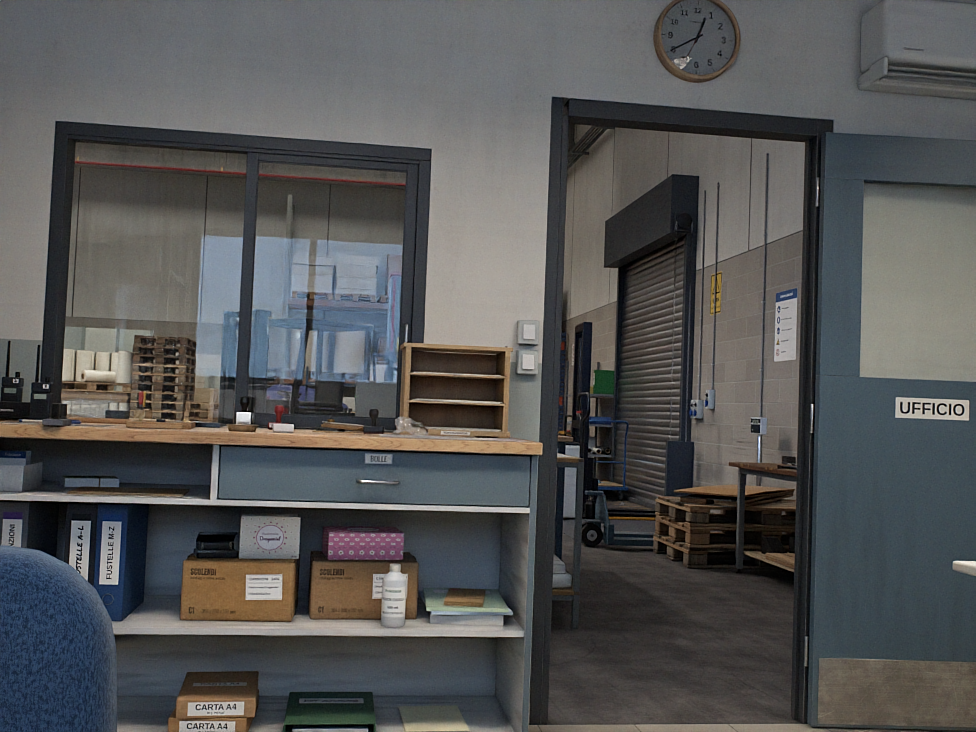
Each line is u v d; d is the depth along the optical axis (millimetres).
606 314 14511
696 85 3555
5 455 2873
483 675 3331
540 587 3407
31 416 2976
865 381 3522
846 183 3548
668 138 12021
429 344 3141
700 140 10908
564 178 3475
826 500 3496
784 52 3606
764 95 3589
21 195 3224
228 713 2818
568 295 17052
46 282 3224
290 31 3363
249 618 2854
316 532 3274
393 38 3411
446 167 3419
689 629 5029
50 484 3029
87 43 3270
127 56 3286
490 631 2860
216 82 3323
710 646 4669
